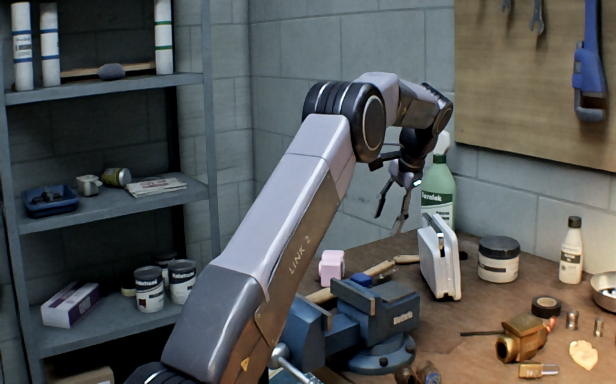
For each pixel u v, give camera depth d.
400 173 0.951
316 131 0.618
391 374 0.900
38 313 1.986
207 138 1.988
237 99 2.484
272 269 0.514
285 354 0.844
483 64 1.416
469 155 1.521
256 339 0.491
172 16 2.221
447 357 0.939
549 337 0.973
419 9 1.606
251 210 0.566
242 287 0.489
